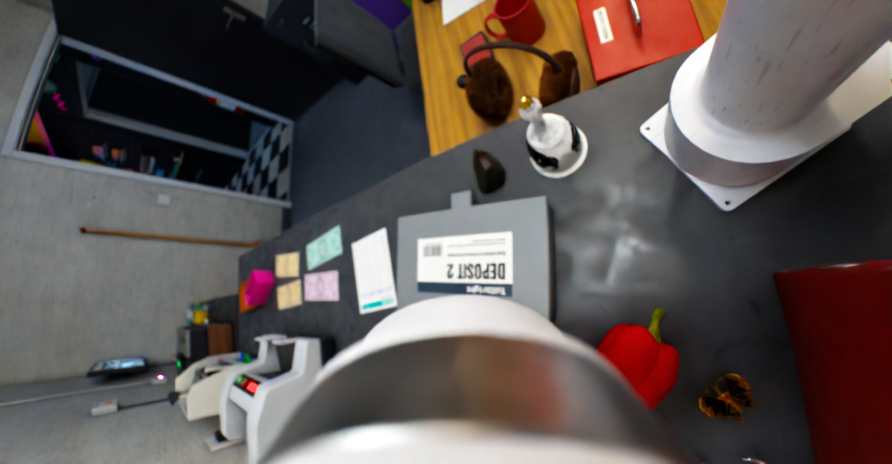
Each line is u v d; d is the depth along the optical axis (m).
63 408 0.835
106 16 1.415
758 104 0.140
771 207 0.205
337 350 0.612
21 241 1.235
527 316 0.080
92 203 1.542
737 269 0.220
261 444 0.443
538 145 0.300
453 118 0.669
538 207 0.323
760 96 0.134
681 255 0.253
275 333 0.832
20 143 1.286
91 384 1.186
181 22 1.594
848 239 0.169
